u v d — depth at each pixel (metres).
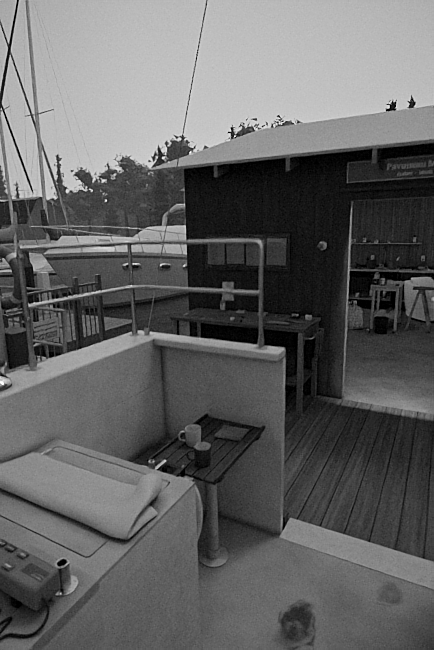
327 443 3.527
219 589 2.104
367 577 2.154
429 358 5.739
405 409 4.148
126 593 1.248
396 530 2.487
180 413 2.649
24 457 1.743
